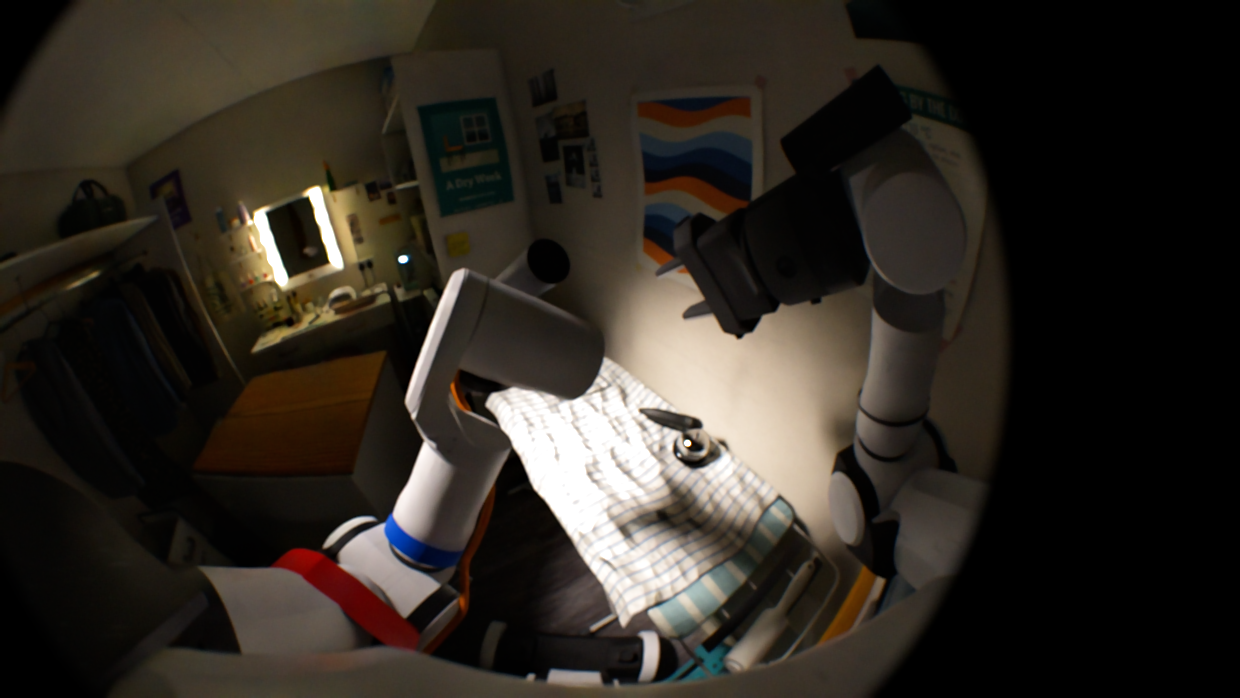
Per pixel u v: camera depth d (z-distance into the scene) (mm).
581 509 499
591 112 623
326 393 1102
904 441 81
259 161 1581
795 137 102
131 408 905
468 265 1109
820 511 314
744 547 332
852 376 260
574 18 486
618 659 565
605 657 600
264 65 1060
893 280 63
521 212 1092
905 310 76
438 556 216
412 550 213
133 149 965
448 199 975
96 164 748
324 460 808
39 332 436
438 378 198
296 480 776
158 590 51
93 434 494
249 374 2149
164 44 426
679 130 435
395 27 1185
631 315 796
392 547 236
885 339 92
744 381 494
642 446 585
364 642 146
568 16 495
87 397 488
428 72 767
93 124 467
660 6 299
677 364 679
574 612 888
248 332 2025
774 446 435
